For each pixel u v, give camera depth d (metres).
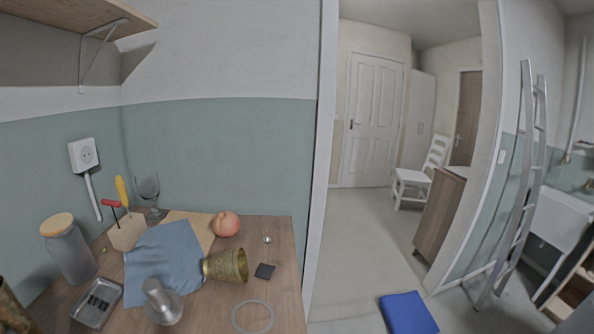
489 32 0.573
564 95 0.624
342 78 2.519
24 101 0.153
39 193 0.204
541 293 0.572
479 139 0.792
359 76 2.533
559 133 0.723
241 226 0.578
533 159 0.781
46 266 0.184
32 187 0.186
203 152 0.604
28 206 0.170
